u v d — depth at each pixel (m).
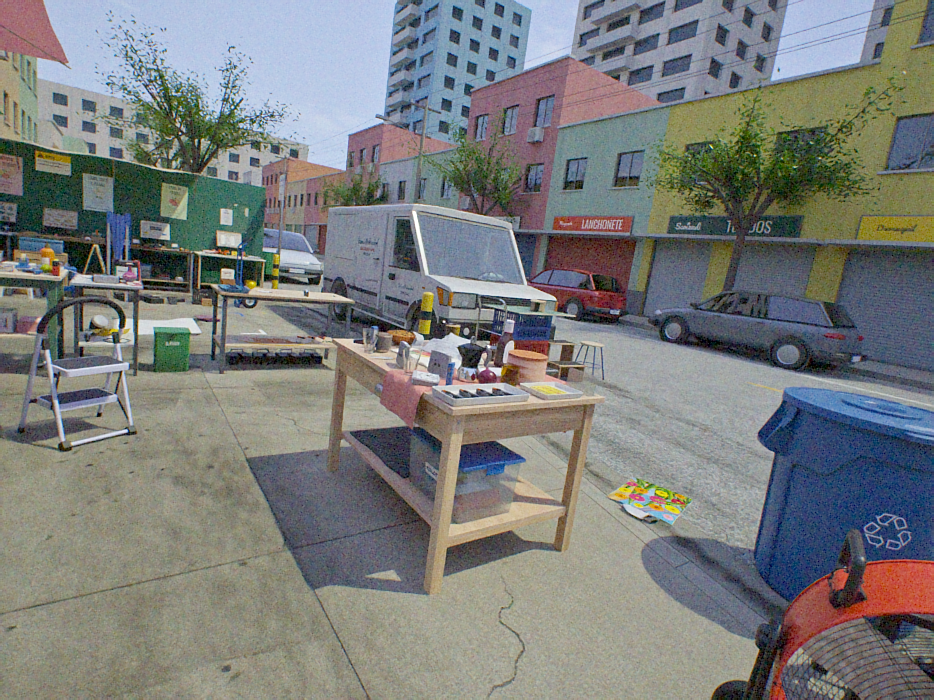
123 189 8.666
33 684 1.280
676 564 2.242
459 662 1.532
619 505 2.760
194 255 9.497
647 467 3.397
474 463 1.908
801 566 2.022
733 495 3.112
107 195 8.559
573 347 5.980
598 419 4.409
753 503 3.030
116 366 2.699
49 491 2.158
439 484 1.769
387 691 1.397
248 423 3.232
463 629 1.671
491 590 1.891
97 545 1.849
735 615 1.936
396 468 2.320
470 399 1.712
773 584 2.135
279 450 2.885
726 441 4.258
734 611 1.960
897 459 1.778
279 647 1.498
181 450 2.718
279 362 4.873
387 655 1.522
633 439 3.971
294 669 1.428
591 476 3.113
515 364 2.114
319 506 2.330
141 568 1.758
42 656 1.363
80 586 1.635
